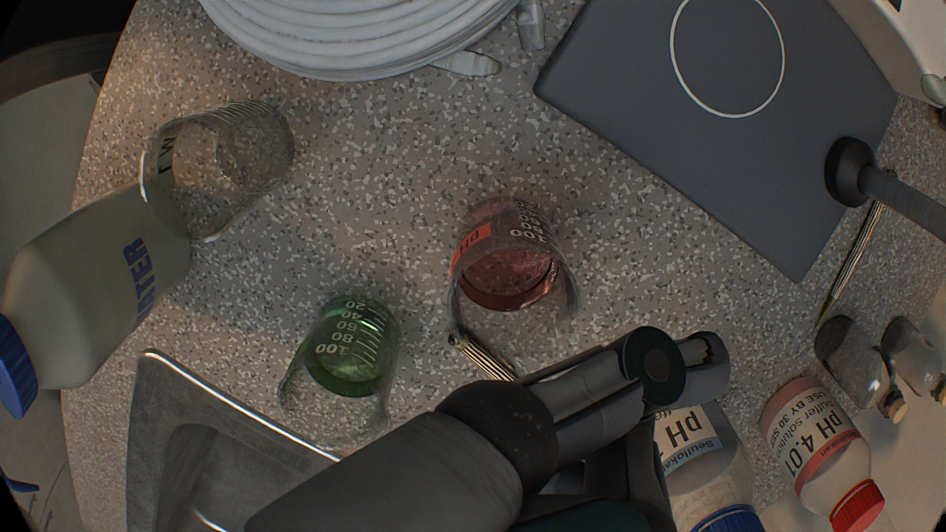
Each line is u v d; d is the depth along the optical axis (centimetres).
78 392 30.8
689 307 28.3
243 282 27.1
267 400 30.3
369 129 24.1
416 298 27.7
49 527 78.6
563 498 7.1
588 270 27.2
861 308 29.0
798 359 30.3
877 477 30.3
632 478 8.3
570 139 24.5
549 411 7.9
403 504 5.7
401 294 27.5
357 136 24.2
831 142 22.5
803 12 19.8
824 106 21.7
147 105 22.9
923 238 27.0
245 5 16.5
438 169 25.0
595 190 25.6
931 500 20.3
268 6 16.4
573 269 27.2
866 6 16.4
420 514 5.6
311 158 24.6
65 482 104.8
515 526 6.3
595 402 8.3
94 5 59.7
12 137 103.5
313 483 6.1
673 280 27.6
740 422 32.2
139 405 30.4
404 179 25.1
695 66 21.2
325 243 26.3
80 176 24.1
